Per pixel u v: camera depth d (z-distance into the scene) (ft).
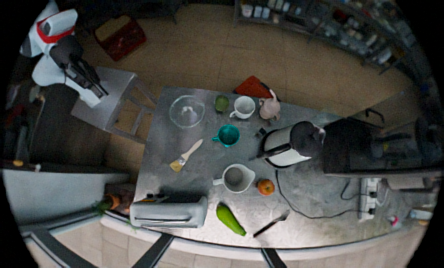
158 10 5.632
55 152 2.382
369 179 1.675
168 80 5.300
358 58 6.076
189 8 6.532
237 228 1.551
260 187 1.617
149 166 1.827
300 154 1.182
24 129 1.189
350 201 1.736
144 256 1.815
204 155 1.876
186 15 6.347
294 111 2.048
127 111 4.981
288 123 2.001
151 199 1.457
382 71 5.577
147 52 5.675
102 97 0.893
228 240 1.630
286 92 5.263
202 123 1.977
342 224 1.656
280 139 1.404
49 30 0.378
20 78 5.619
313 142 1.185
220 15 6.347
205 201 1.535
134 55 5.648
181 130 1.949
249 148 1.907
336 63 5.808
